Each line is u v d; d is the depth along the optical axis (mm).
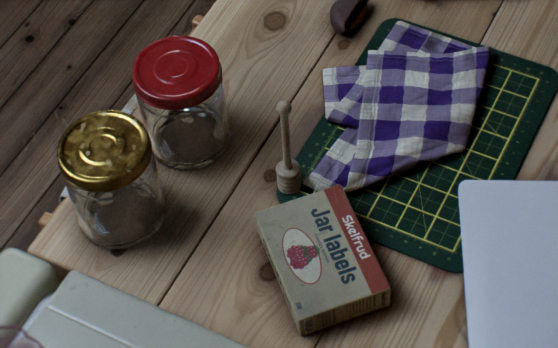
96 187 865
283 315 886
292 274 876
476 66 1021
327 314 860
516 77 1026
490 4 1092
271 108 1023
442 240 918
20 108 2101
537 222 921
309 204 916
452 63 1035
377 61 1043
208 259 923
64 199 1058
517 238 912
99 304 845
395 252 917
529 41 1057
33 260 880
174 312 893
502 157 969
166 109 918
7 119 2085
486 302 876
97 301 846
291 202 919
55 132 2058
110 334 828
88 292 852
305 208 914
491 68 1035
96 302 846
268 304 893
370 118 991
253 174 976
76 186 872
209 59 937
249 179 973
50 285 876
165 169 986
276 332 876
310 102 1025
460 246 914
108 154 878
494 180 949
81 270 924
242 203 957
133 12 2248
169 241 937
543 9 1083
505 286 884
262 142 999
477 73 1016
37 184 1984
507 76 1028
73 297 850
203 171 982
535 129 986
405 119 987
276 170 943
